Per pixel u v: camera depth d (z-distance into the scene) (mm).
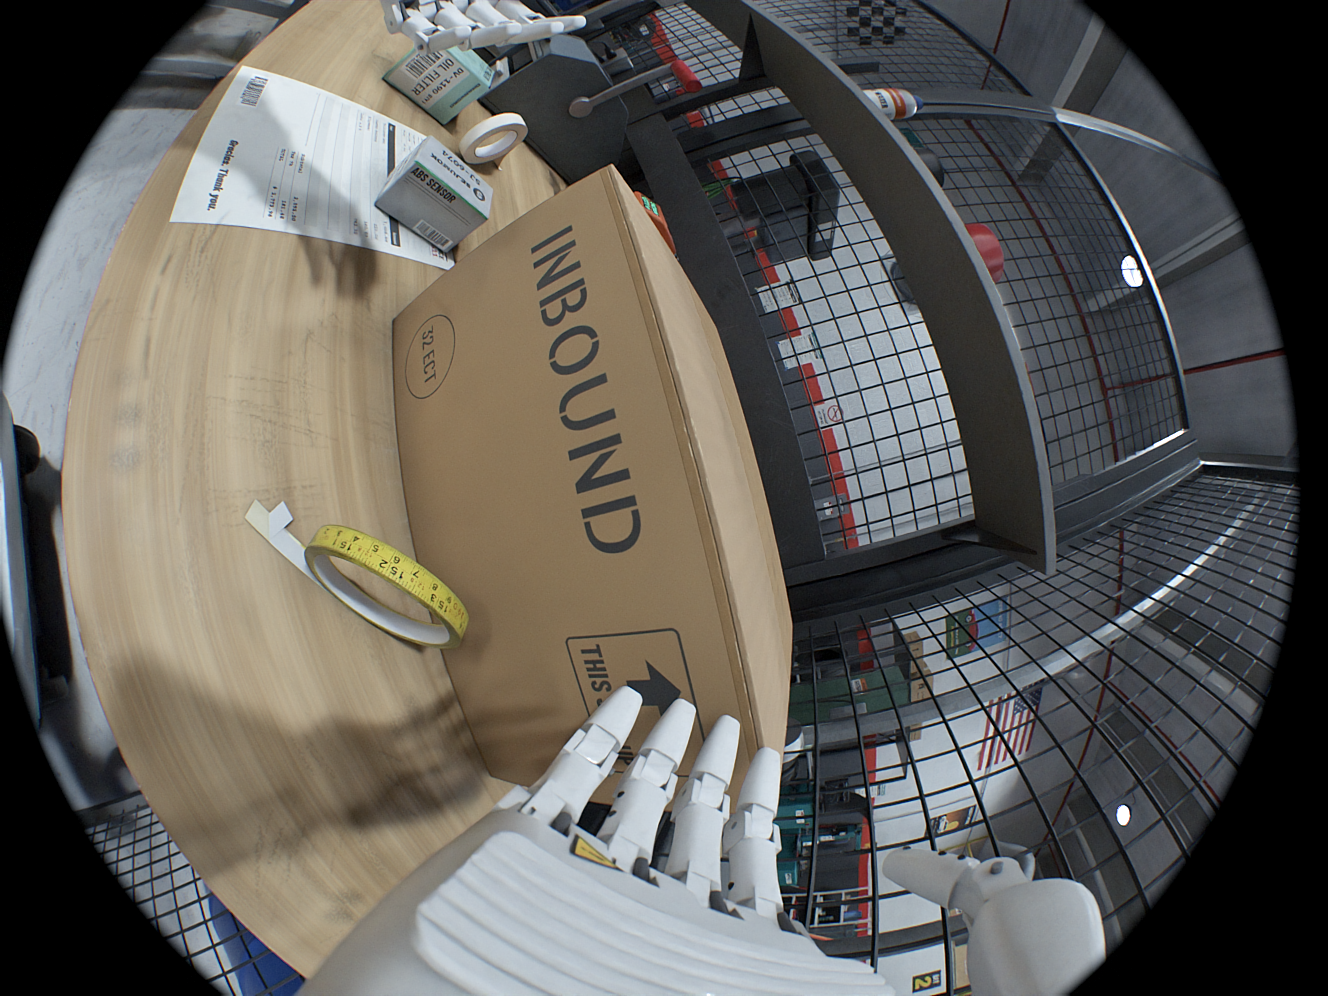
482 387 189
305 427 159
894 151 298
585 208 162
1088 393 2141
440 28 66
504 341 182
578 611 169
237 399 117
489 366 186
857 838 3265
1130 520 319
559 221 169
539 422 174
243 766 72
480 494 190
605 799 170
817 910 2700
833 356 3361
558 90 388
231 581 103
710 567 146
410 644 195
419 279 259
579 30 599
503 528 185
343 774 120
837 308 3282
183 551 80
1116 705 1713
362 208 196
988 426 374
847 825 3512
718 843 71
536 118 440
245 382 122
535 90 375
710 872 58
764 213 845
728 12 365
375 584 185
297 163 126
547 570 175
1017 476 323
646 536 155
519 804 54
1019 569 468
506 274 182
